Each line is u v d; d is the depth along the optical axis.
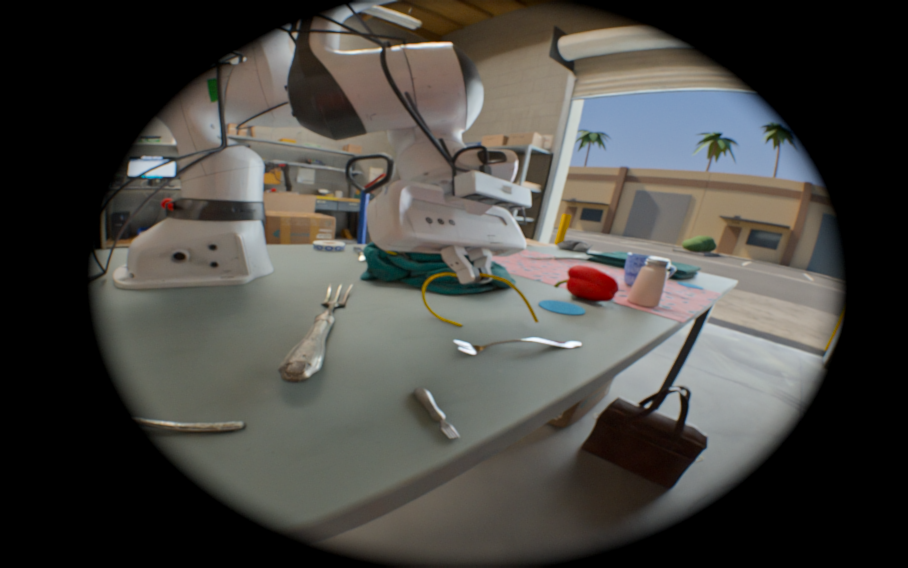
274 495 0.125
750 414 1.348
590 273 0.531
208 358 0.231
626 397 1.459
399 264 0.504
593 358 0.321
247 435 0.161
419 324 0.359
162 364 0.210
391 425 0.190
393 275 0.508
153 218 3.298
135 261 0.350
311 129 0.287
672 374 1.279
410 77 0.258
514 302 0.493
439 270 0.491
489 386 0.249
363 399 0.212
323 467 0.149
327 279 0.499
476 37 4.114
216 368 0.220
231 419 0.171
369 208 0.296
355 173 4.632
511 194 0.314
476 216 0.360
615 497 0.853
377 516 0.143
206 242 0.395
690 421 1.285
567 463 0.999
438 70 0.260
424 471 0.157
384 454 0.165
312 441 0.166
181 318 0.291
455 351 0.303
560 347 0.341
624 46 2.508
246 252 0.431
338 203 4.066
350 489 0.138
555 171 3.555
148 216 3.253
